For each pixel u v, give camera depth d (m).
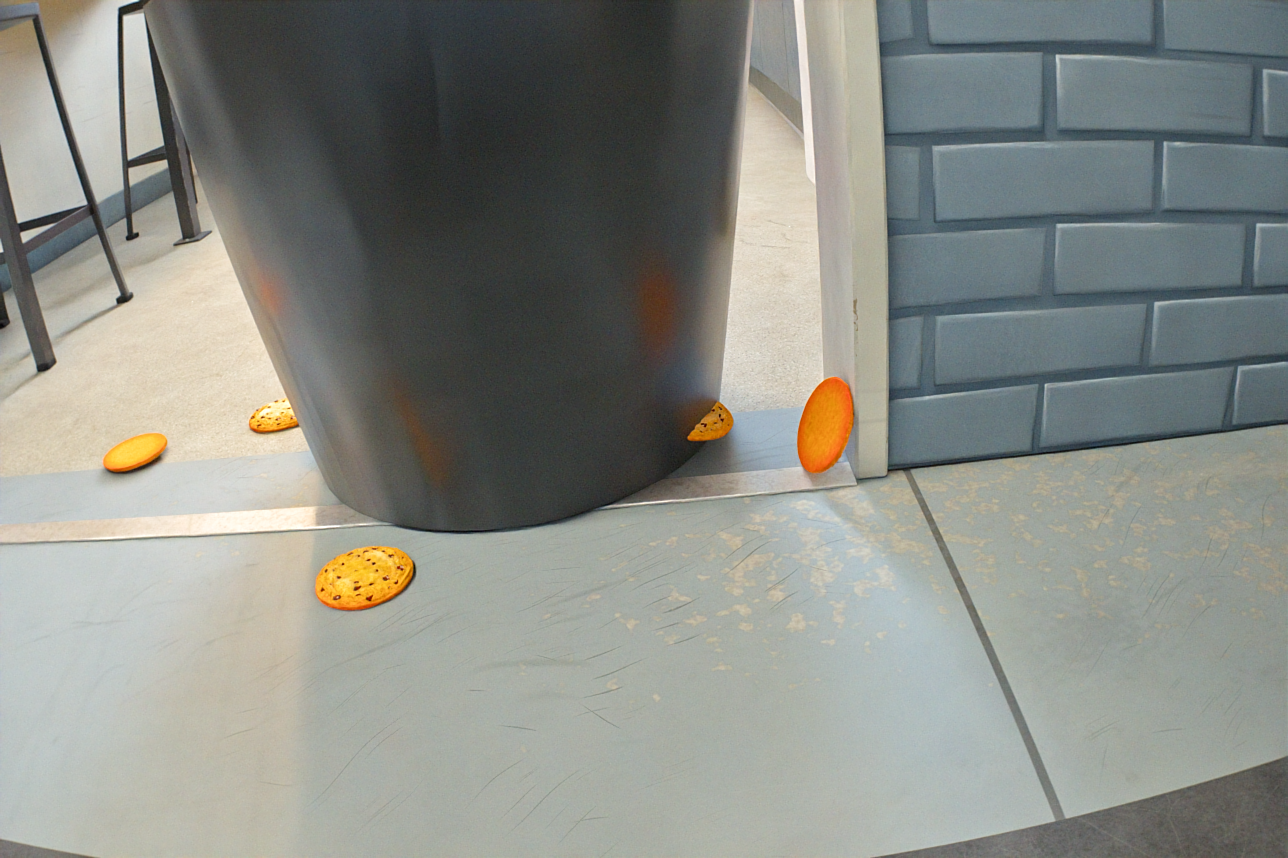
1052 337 0.811
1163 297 0.797
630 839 0.516
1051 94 0.720
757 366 1.107
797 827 0.511
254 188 0.683
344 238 0.681
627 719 0.610
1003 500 0.799
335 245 0.686
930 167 0.749
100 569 0.820
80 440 1.112
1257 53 0.692
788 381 1.062
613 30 0.639
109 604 0.765
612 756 0.580
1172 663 0.581
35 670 0.675
